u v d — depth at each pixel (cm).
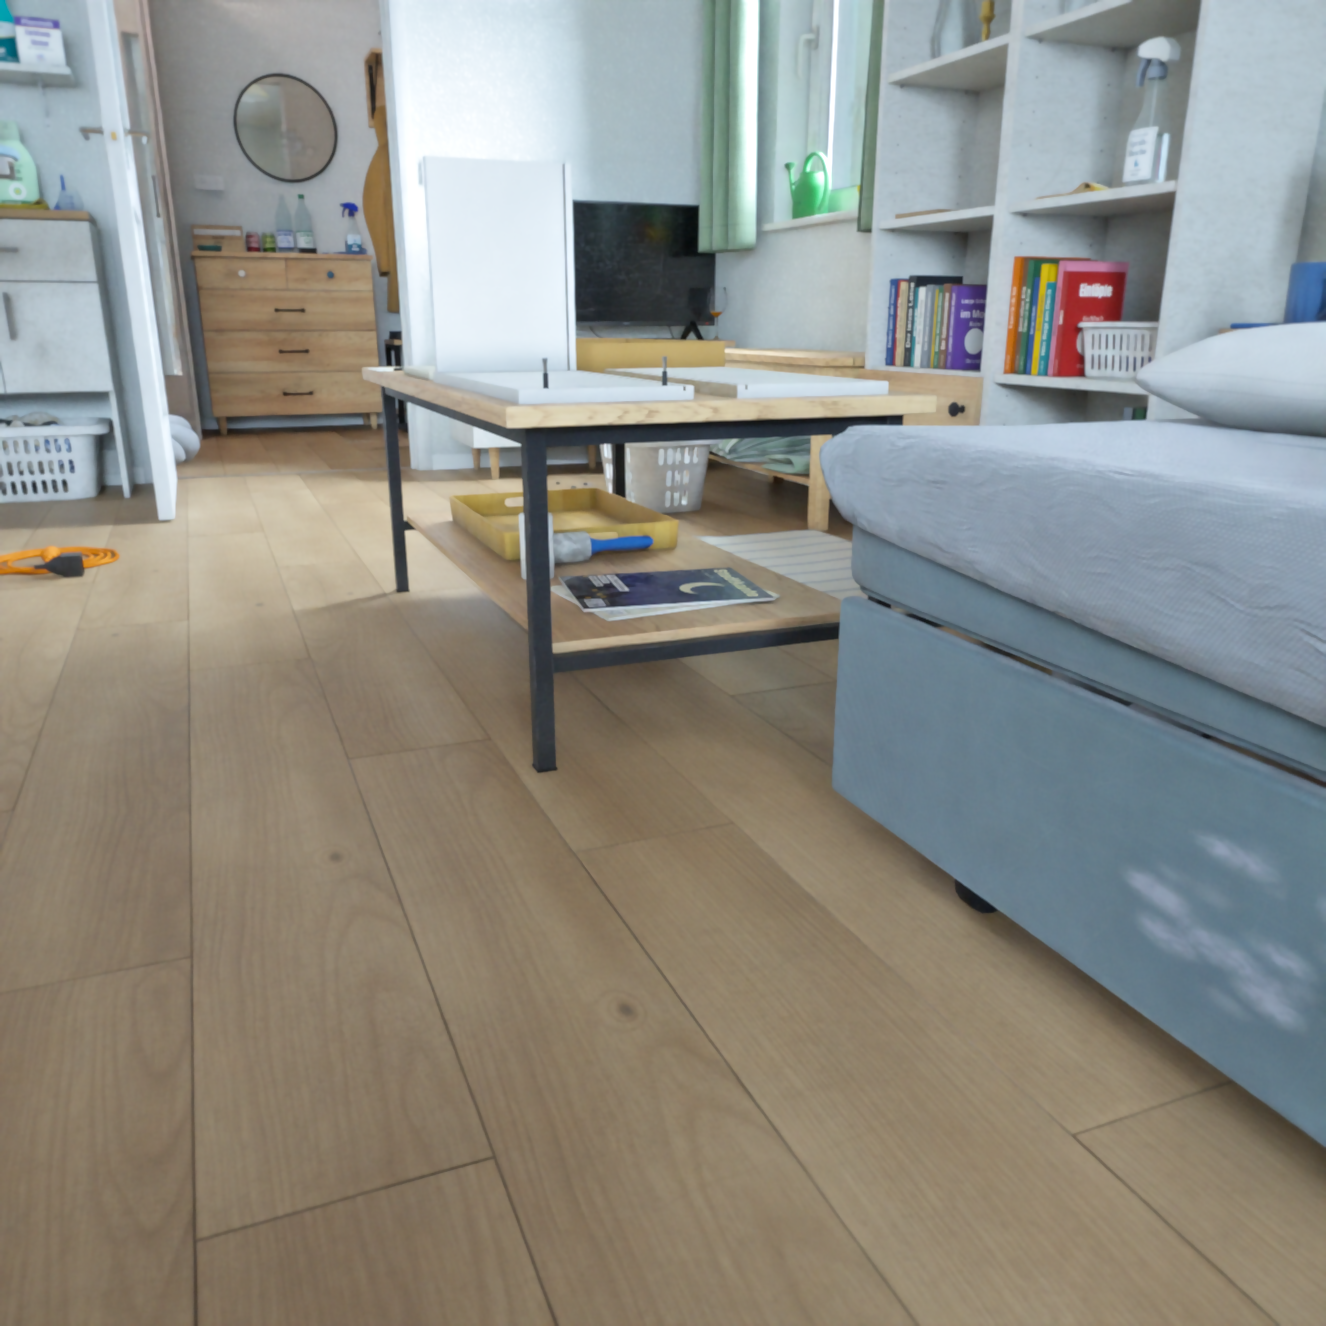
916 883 114.1
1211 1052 76.2
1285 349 101.0
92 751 148.5
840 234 352.1
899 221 271.0
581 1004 93.8
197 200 554.7
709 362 197.5
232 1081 84.2
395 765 144.1
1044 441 97.9
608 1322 64.0
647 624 148.3
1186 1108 81.5
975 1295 65.9
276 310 544.2
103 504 346.4
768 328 402.9
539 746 140.6
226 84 545.3
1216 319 203.9
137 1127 79.4
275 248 567.9
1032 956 101.0
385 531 302.9
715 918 107.3
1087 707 83.5
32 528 306.2
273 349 550.5
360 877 115.1
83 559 266.9
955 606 96.2
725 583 167.6
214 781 138.9
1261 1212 72.0
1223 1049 75.2
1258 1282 66.8
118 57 344.3
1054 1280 66.9
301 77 556.7
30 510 335.0
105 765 143.8
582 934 104.5
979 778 96.7
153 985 96.3
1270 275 205.9
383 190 578.3
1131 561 76.4
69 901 110.2
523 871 116.4
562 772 141.9
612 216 399.4
